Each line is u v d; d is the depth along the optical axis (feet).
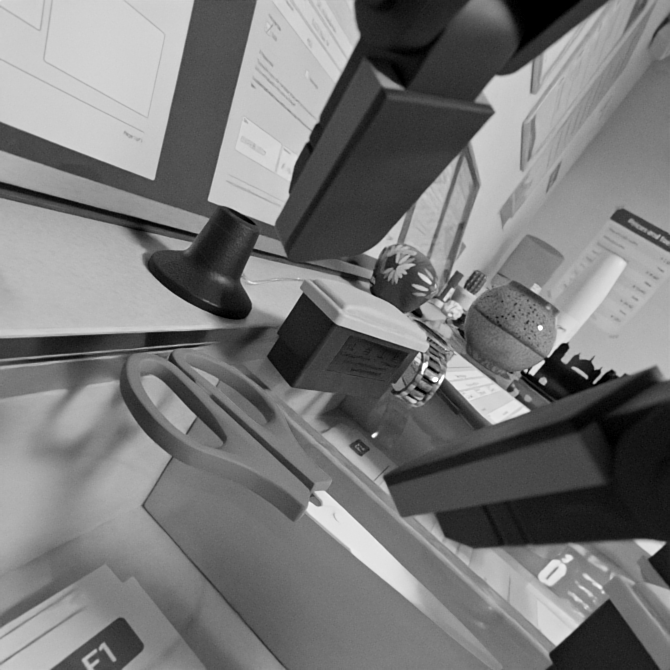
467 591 0.578
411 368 1.558
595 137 9.456
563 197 9.729
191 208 0.974
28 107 0.626
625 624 0.359
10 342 0.459
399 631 0.615
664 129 9.006
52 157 0.678
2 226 0.572
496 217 6.270
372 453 1.456
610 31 4.489
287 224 0.253
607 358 9.536
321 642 0.662
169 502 0.763
